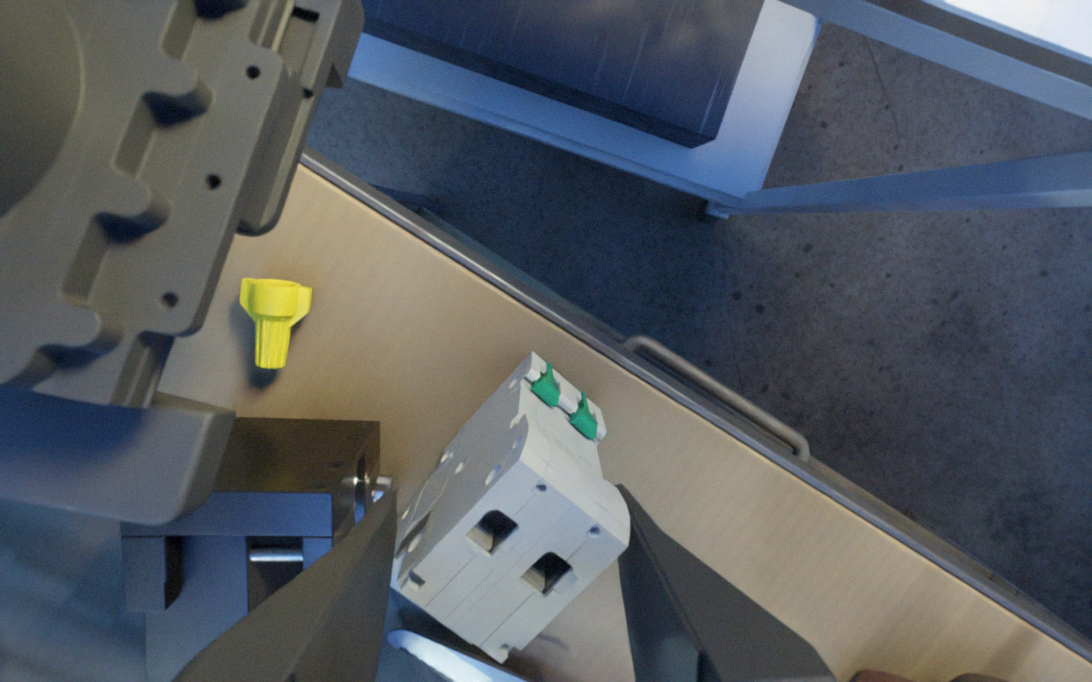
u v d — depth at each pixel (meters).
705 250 1.096
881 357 1.162
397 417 0.224
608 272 1.089
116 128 0.086
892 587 0.254
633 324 1.110
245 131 0.093
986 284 1.151
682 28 0.719
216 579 0.173
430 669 0.244
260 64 0.096
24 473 0.097
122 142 0.086
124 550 0.162
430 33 0.697
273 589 0.194
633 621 0.149
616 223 1.074
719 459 0.237
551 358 0.224
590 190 1.060
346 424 0.217
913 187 0.495
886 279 1.134
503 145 1.034
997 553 1.262
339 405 0.221
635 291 1.099
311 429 0.210
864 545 0.250
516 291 0.220
